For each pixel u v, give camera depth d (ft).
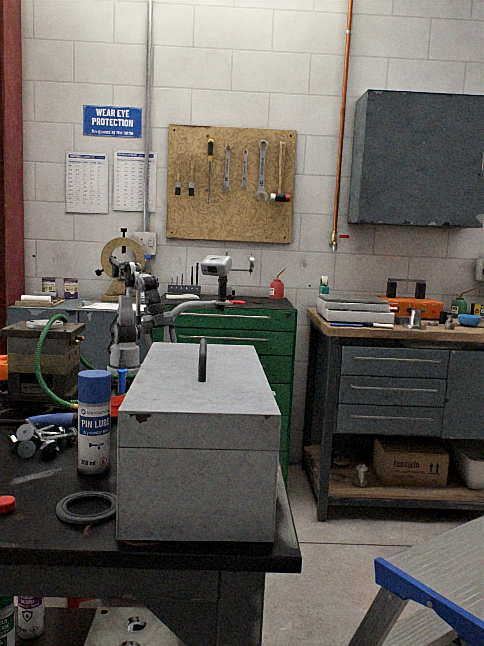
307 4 9.283
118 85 9.423
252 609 2.432
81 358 4.698
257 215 9.734
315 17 9.316
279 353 8.431
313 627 6.101
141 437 2.263
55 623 4.941
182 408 2.300
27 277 9.883
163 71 9.402
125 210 9.725
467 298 10.083
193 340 8.377
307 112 9.544
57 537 2.326
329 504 8.359
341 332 7.901
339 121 9.576
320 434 10.423
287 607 6.412
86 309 8.533
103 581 2.400
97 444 2.911
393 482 8.721
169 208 9.688
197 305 6.287
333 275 9.976
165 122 9.527
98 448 2.917
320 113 9.550
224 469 2.302
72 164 9.591
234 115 9.530
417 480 8.709
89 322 8.480
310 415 10.090
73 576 2.394
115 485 2.825
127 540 2.327
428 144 8.874
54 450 3.235
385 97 8.751
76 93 9.430
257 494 2.327
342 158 9.670
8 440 3.210
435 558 3.359
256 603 2.428
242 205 9.703
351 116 9.567
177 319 8.324
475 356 8.013
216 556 2.251
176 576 2.402
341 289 10.017
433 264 9.978
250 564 2.258
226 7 9.267
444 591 3.043
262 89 9.474
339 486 8.569
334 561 7.375
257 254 9.895
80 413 2.900
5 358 4.557
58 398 3.901
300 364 10.212
